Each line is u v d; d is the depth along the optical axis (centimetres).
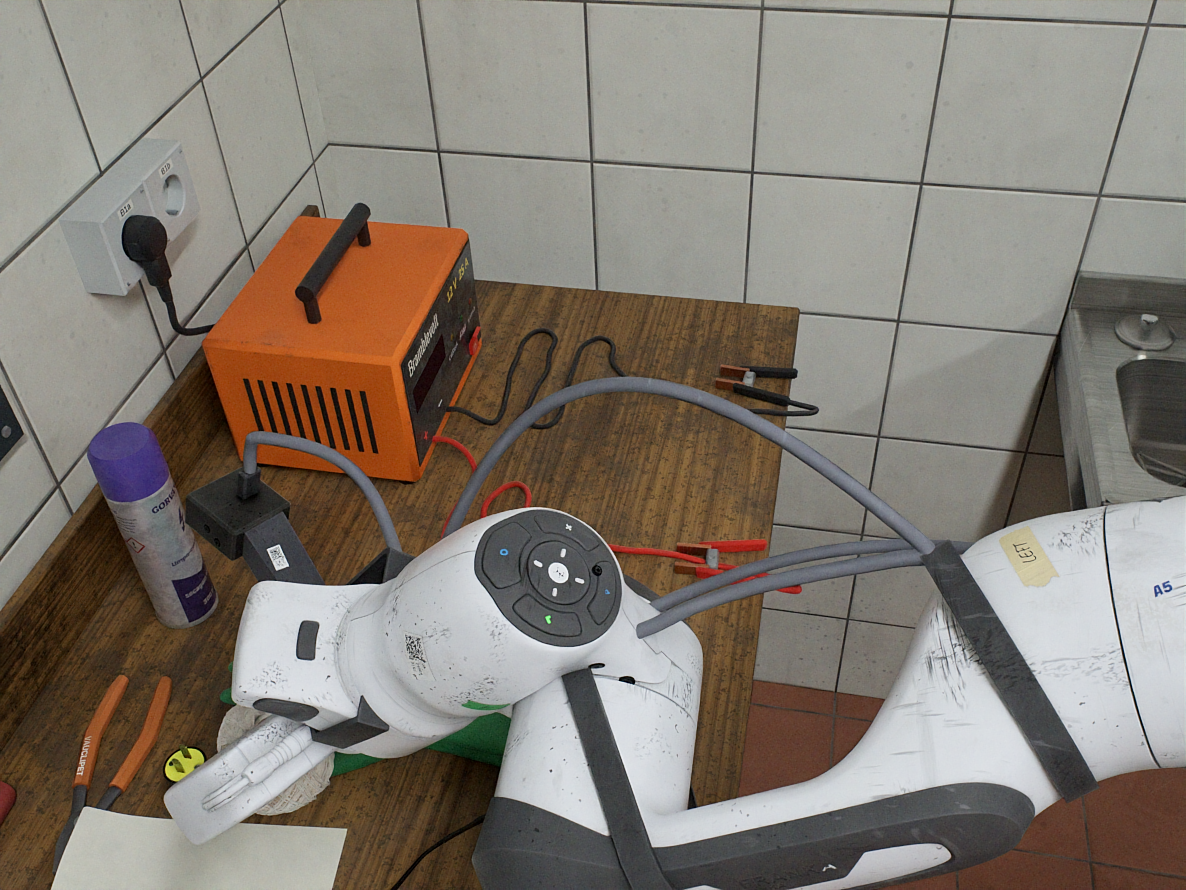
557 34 134.0
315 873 87.3
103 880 87.3
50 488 102.0
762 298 152.3
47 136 96.6
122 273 102.3
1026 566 47.4
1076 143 130.0
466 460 121.4
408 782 92.9
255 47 129.0
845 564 51.6
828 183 139.5
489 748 90.6
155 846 89.5
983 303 146.0
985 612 47.0
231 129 125.8
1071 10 120.8
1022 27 122.9
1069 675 45.0
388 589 59.4
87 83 101.0
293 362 109.4
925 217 139.8
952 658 47.4
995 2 121.8
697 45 131.5
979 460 162.7
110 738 97.1
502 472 119.8
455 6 134.3
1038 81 126.3
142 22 107.8
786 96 133.3
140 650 104.0
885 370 155.8
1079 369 133.8
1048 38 123.1
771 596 190.4
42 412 99.8
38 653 99.7
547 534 53.4
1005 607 46.9
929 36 125.5
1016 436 158.6
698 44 131.4
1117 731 45.0
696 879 49.8
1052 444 158.3
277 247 122.3
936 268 144.1
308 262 119.8
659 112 137.9
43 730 98.0
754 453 120.6
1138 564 44.8
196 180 120.0
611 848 51.2
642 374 131.2
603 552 54.6
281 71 135.6
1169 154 128.7
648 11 130.1
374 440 114.1
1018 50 124.6
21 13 92.0
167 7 111.5
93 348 105.9
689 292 154.0
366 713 58.0
